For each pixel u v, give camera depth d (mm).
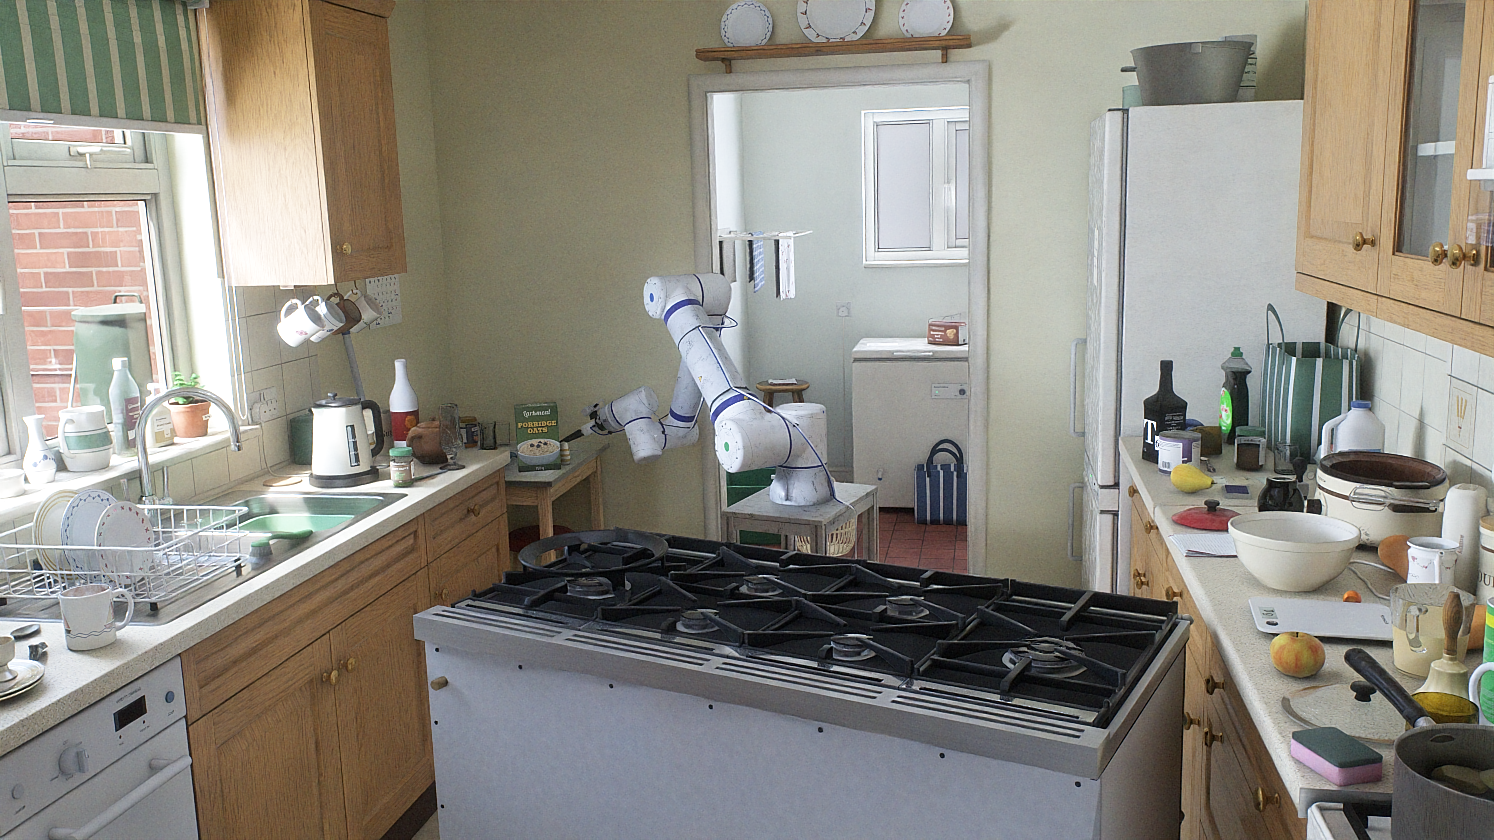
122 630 2249
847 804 1878
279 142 3249
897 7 4236
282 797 2597
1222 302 3597
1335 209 2433
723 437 3697
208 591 2474
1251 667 1926
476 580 3567
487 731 2234
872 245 6912
